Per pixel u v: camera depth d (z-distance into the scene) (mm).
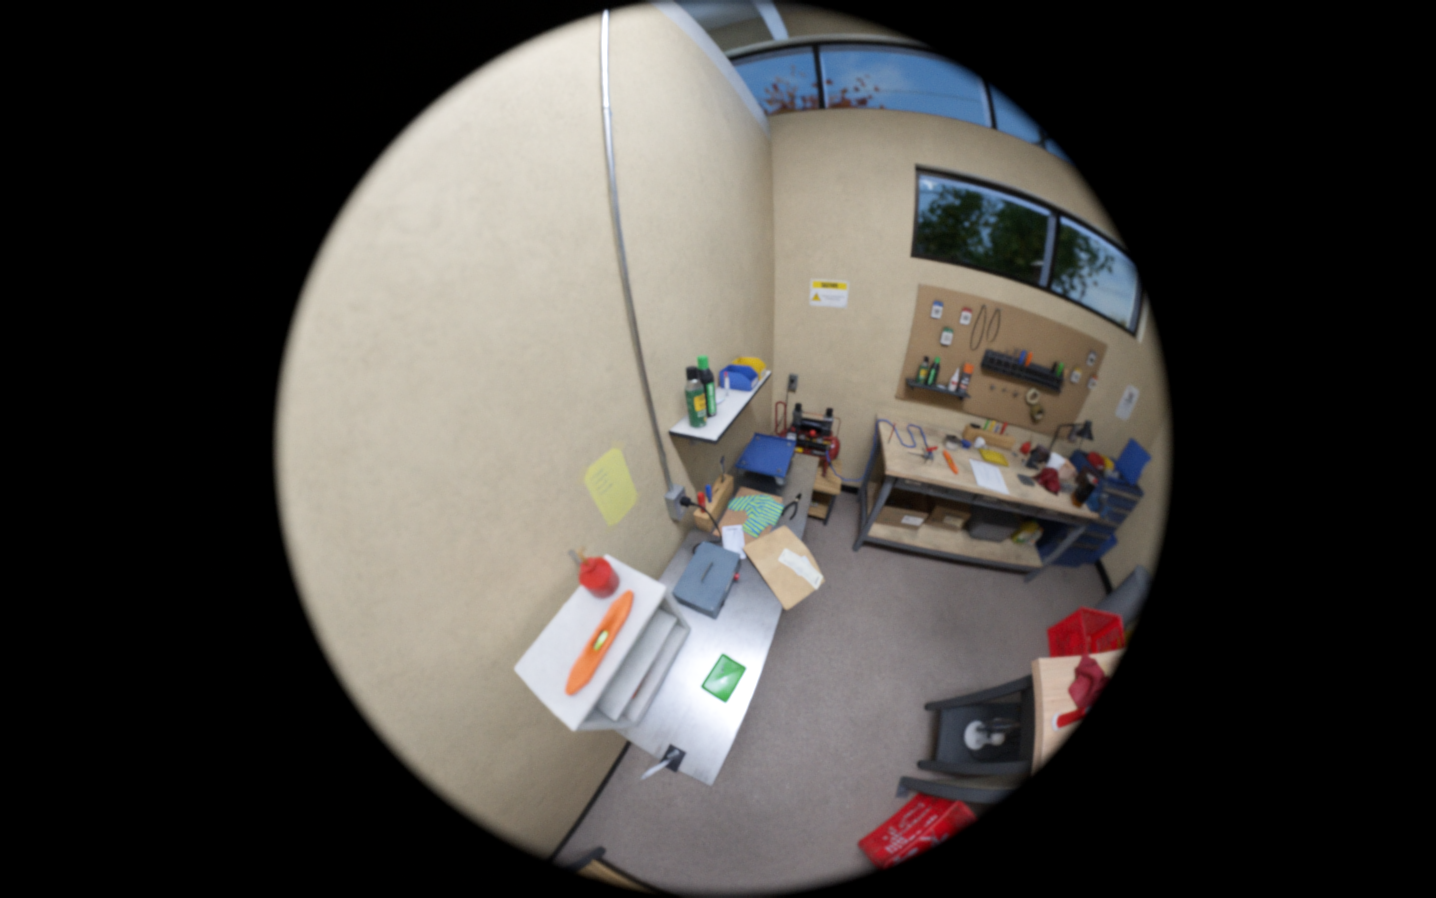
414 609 192
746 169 828
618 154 335
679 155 478
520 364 334
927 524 1596
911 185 856
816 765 712
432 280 177
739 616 713
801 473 1254
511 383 328
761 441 1350
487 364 284
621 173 365
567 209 308
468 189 161
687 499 842
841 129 801
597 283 426
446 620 237
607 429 551
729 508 1089
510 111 132
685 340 765
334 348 90
